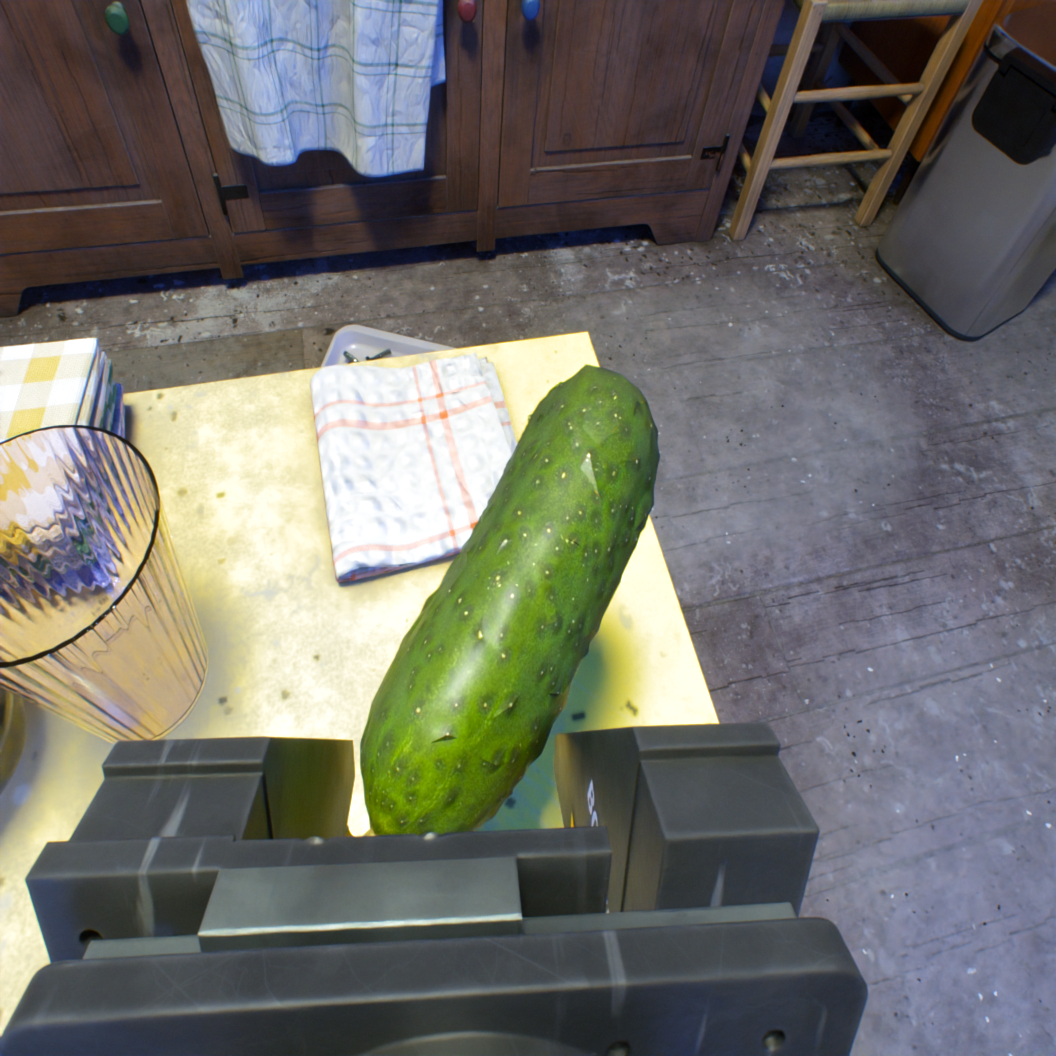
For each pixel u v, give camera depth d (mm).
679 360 1463
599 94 1340
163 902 85
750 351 1494
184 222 1316
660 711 326
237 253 1392
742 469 1329
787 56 1394
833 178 1851
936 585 1233
